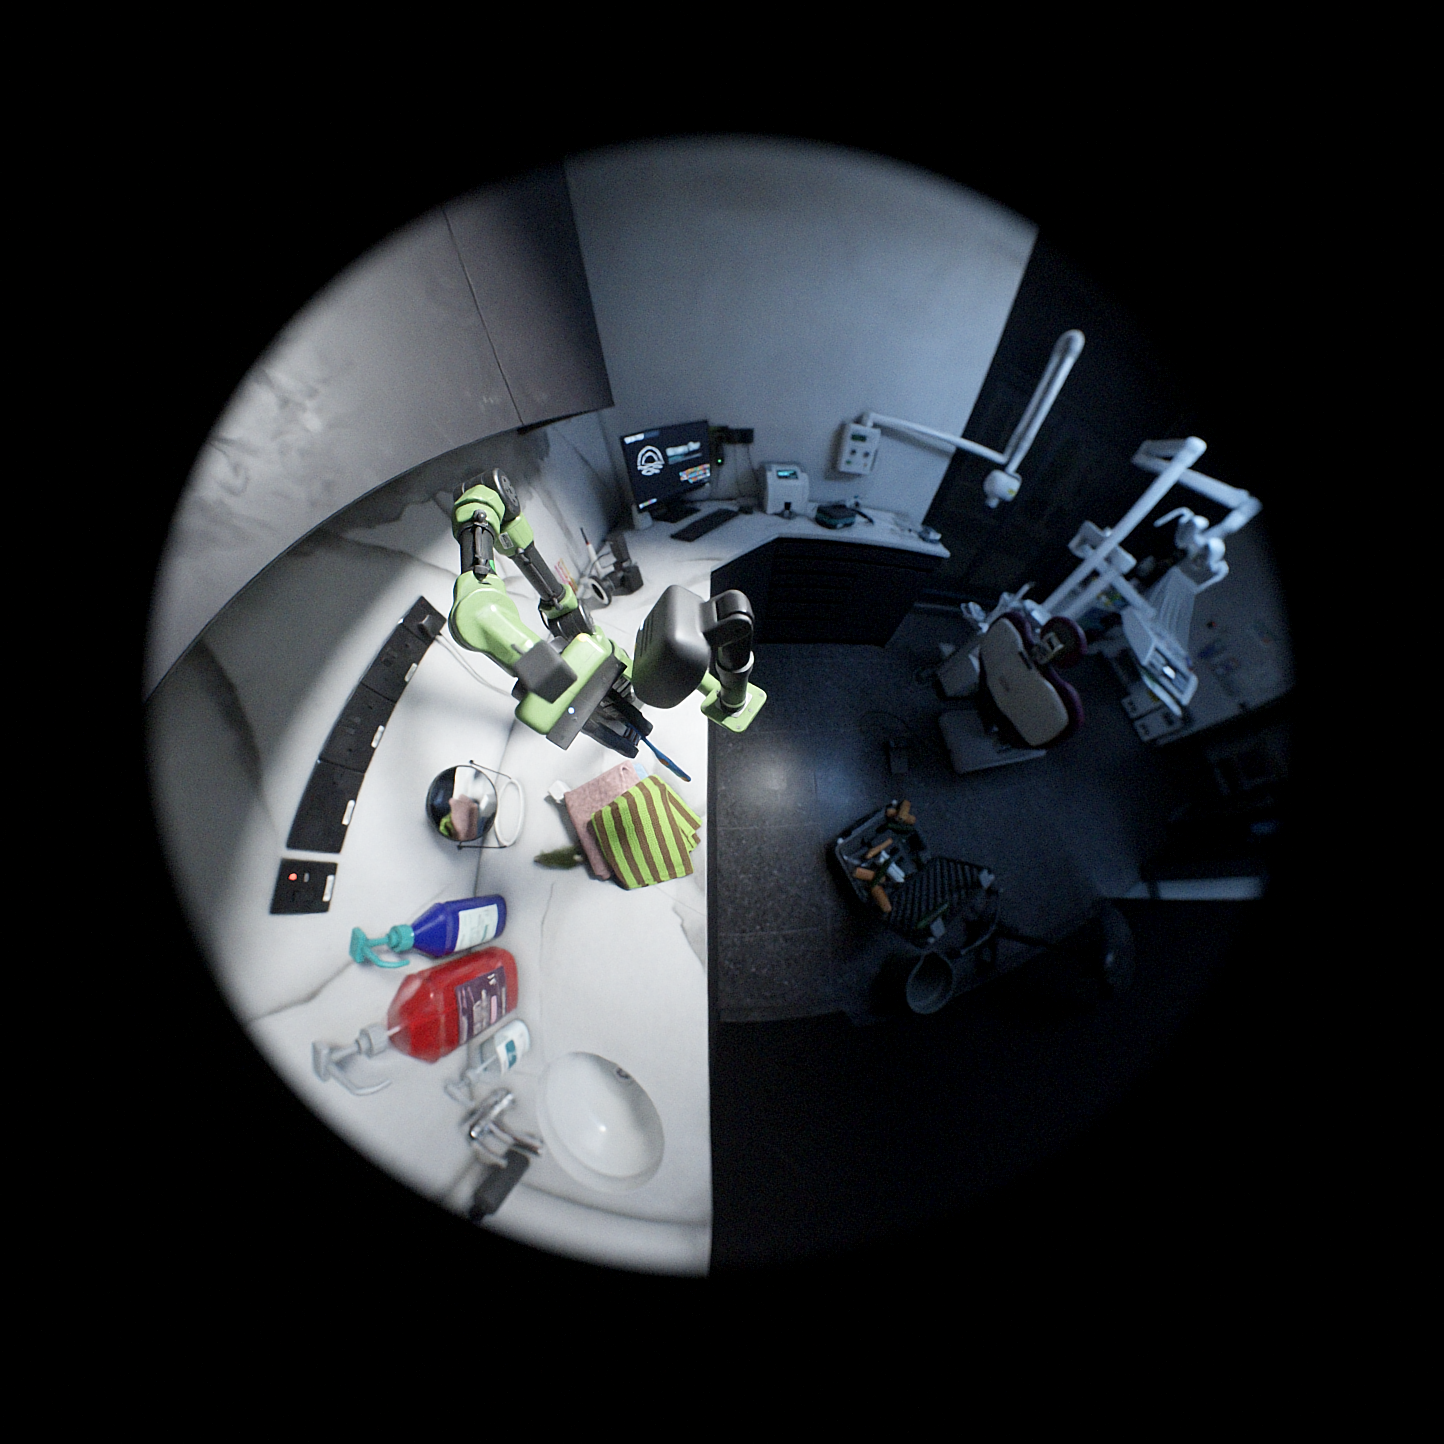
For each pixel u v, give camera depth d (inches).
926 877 37.54
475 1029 7.53
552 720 7.07
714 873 39.41
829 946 39.44
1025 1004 16.78
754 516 48.72
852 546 47.75
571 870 18.38
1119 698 60.62
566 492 31.71
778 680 71.74
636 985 13.80
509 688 25.19
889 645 77.37
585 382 13.08
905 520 51.24
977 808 49.79
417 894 11.18
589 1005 12.64
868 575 52.83
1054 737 24.14
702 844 19.57
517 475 21.21
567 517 33.34
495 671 23.00
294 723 5.38
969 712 59.57
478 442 14.63
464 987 8.65
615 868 16.83
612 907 16.99
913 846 46.26
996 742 39.96
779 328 22.15
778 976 37.16
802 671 72.99
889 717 64.50
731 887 47.11
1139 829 32.92
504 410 7.48
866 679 70.91
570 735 7.38
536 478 24.51
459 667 18.32
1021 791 49.81
